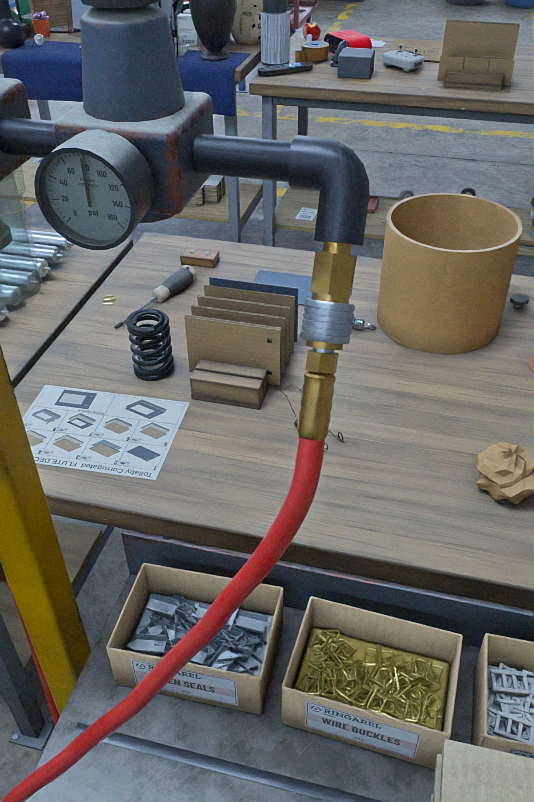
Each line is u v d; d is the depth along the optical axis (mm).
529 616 752
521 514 955
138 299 1369
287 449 1053
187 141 392
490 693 740
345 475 1012
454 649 756
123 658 735
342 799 685
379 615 759
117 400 1140
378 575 919
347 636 792
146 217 422
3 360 685
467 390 1154
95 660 798
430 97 2534
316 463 419
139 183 362
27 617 893
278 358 1114
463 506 966
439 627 801
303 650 785
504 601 890
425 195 1263
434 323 1193
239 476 1012
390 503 971
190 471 1020
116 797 689
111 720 572
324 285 396
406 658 771
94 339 1270
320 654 772
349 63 2663
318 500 976
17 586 852
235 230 3085
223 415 1112
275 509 965
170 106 387
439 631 744
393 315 1237
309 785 695
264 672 721
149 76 373
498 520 947
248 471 1019
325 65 2822
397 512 959
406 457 1038
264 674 723
